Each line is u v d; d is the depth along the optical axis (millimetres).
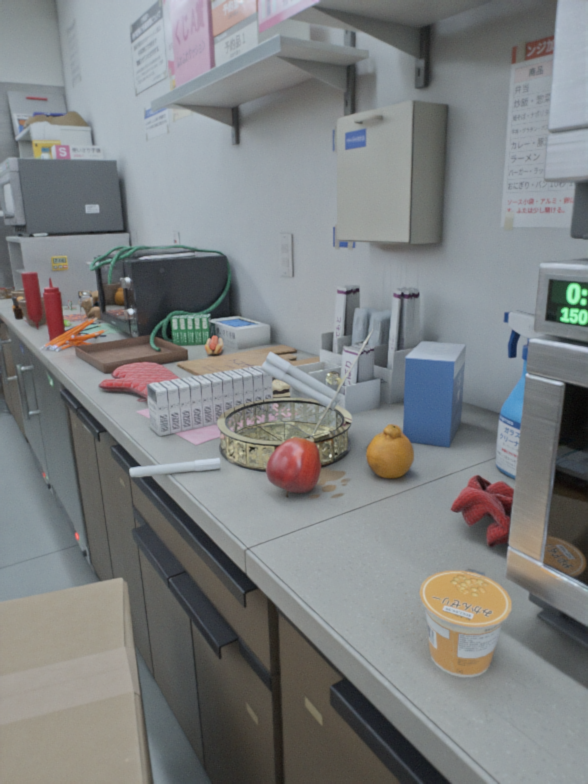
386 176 1125
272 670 762
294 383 925
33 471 2756
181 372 1460
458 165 1089
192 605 913
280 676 737
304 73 1332
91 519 1707
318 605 573
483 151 1036
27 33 3196
